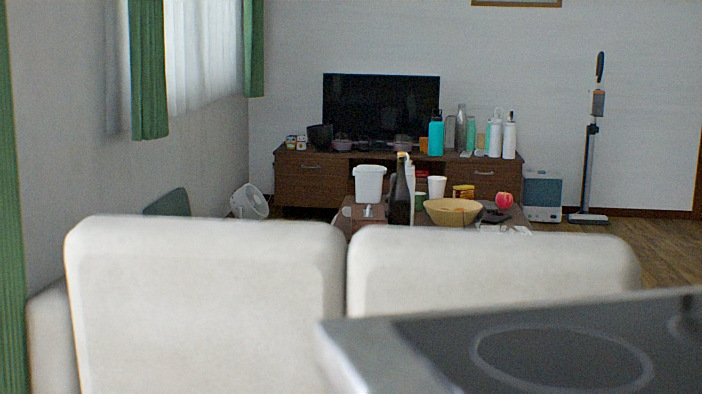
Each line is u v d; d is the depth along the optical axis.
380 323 0.929
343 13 4.975
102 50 2.705
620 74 4.925
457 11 4.920
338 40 5.013
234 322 1.696
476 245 1.628
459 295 1.632
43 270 2.328
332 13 4.981
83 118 2.570
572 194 5.105
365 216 3.142
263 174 5.233
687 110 4.940
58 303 1.782
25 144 2.190
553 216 4.869
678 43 4.860
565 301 1.022
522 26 4.909
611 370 0.799
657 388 0.761
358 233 1.700
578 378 0.779
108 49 2.680
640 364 0.816
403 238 1.646
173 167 3.565
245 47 4.471
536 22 4.898
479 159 4.665
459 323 0.919
